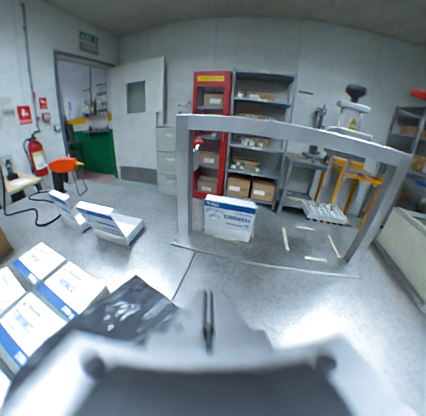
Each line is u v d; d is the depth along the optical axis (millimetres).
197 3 1370
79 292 231
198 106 2112
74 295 224
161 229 467
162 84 2124
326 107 1830
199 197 2521
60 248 350
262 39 1671
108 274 310
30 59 1060
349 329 208
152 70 2056
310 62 1635
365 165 1954
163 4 1364
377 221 274
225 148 2079
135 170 2916
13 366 120
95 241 394
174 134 2024
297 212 2305
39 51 1107
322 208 366
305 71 1710
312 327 224
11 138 1147
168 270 341
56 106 1549
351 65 1468
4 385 88
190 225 436
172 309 259
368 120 1689
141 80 2162
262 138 2116
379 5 797
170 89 2315
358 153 239
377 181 1513
